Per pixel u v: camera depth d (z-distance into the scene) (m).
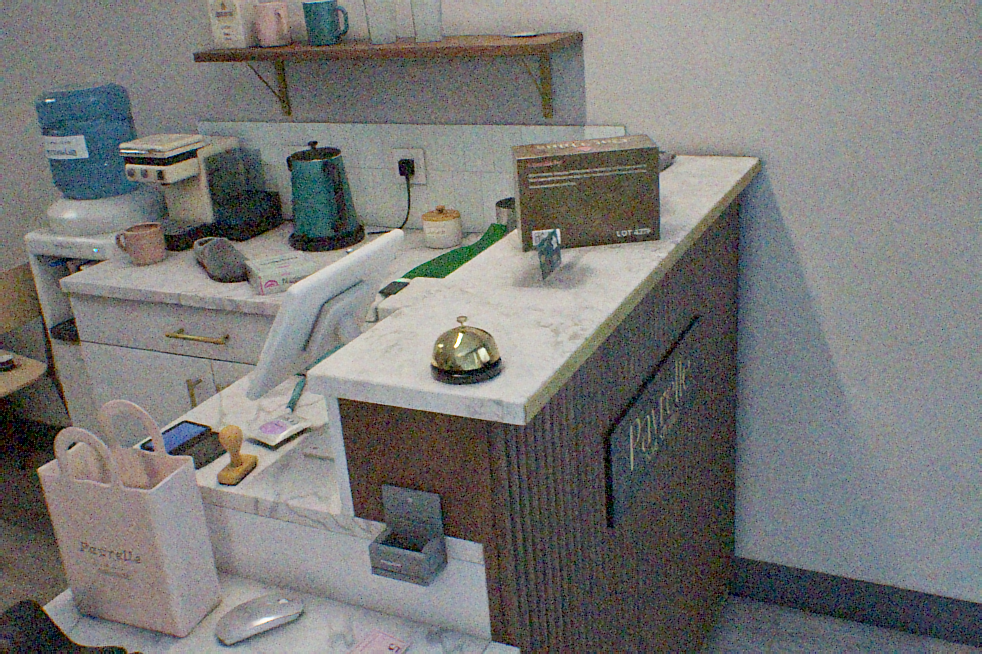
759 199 2.123
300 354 1.399
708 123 2.111
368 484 1.254
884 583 2.321
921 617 2.306
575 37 2.123
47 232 2.645
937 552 2.237
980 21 1.828
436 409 1.156
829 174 2.042
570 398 1.339
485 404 1.123
